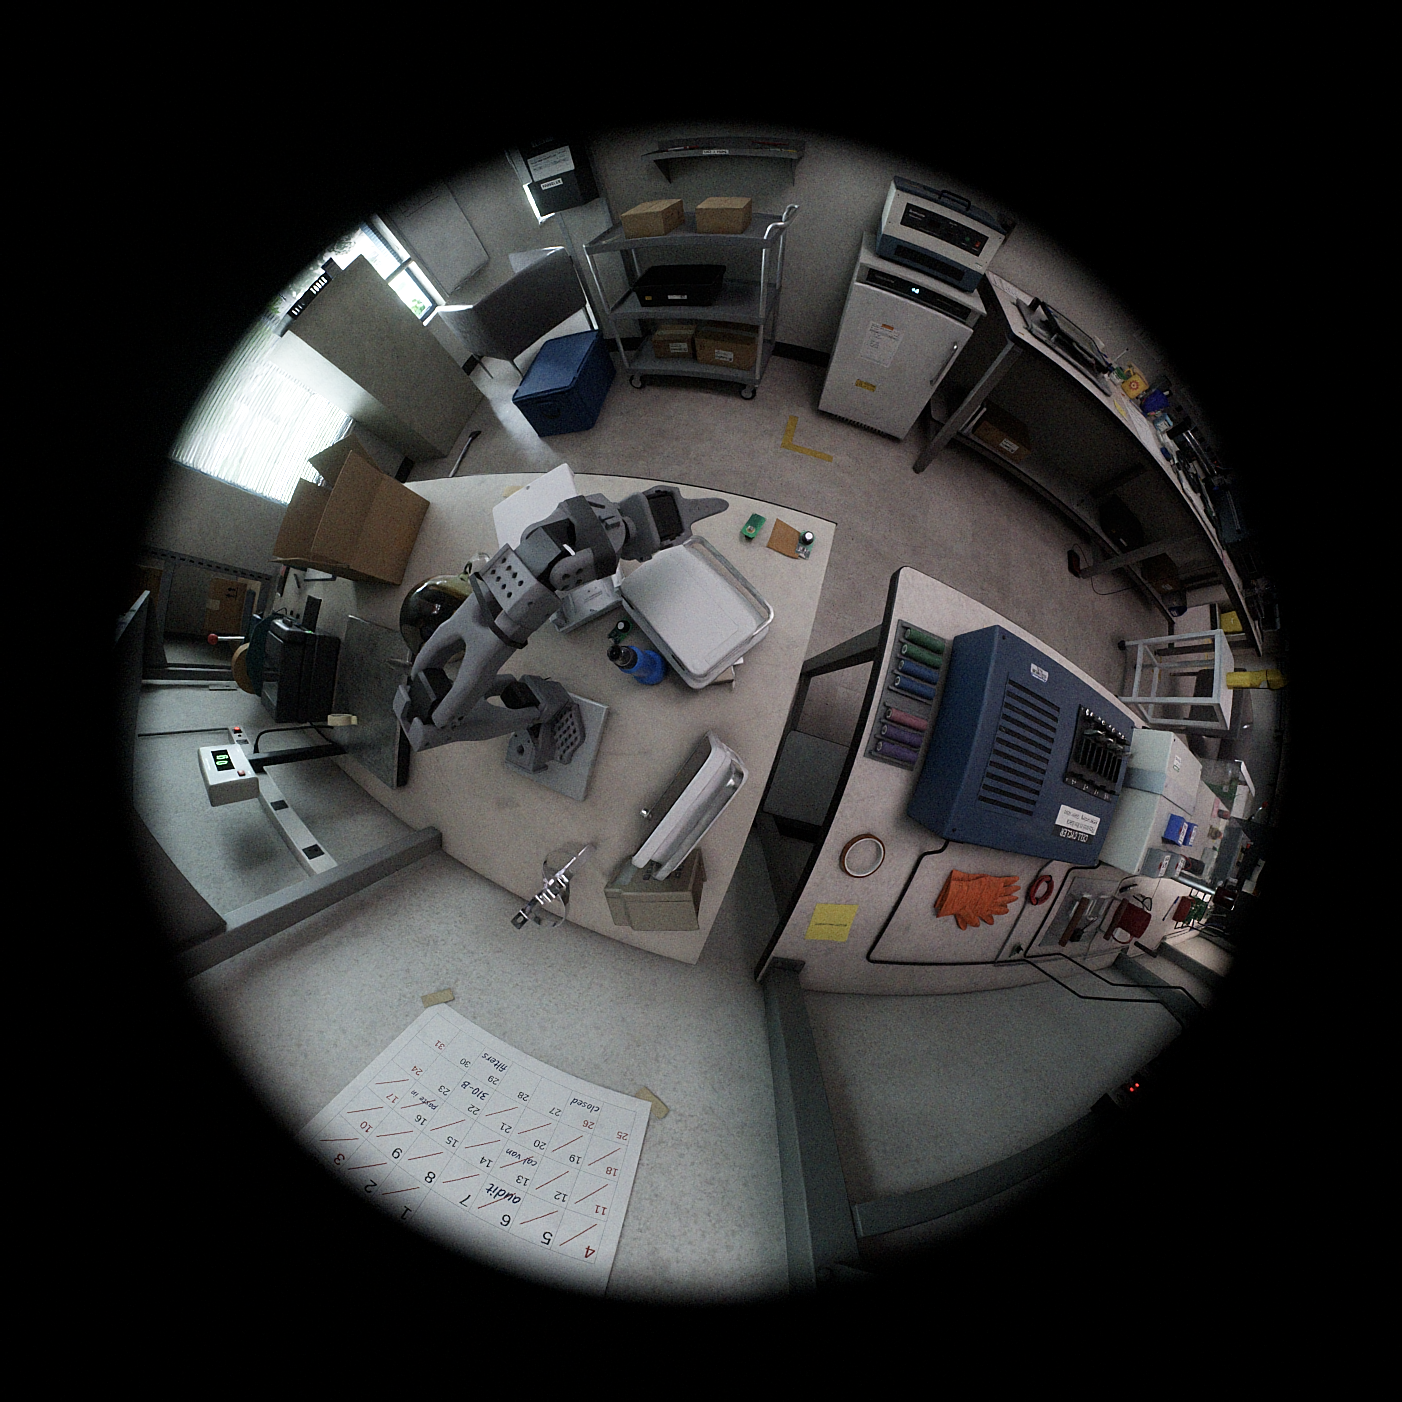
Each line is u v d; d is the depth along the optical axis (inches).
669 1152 5.59
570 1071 8.32
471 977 10.96
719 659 13.00
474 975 11.17
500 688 11.16
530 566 6.50
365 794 19.65
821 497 48.76
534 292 29.02
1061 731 10.92
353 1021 5.10
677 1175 4.62
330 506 9.62
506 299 27.00
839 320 33.29
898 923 16.02
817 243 18.14
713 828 16.74
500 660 7.28
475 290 33.51
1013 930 14.90
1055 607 44.43
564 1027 10.56
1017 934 15.09
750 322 29.50
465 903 15.69
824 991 16.60
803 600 15.88
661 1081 9.06
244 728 14.01
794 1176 4.17
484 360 53.51
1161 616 37.85
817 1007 15.33
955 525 46.38
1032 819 11.26
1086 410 20.07
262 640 15.83
